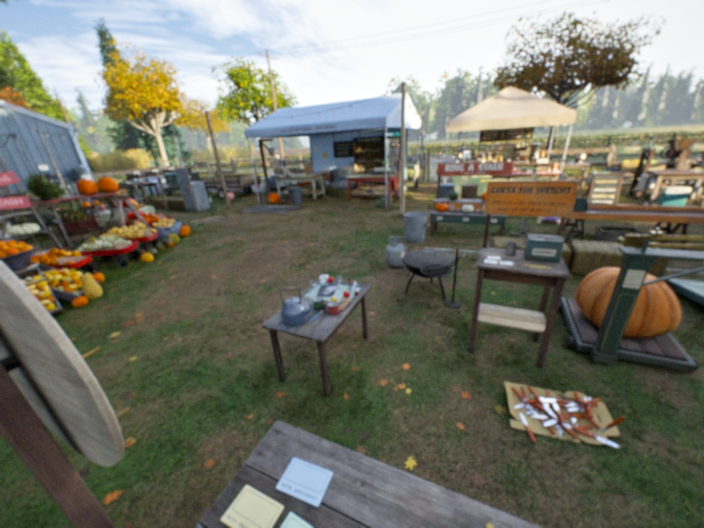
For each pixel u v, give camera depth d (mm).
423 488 781
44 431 774
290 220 7528
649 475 1593
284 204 9639
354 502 760
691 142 6774
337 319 2171
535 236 2269
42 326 545
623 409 1965
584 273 3751
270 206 9473
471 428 1912
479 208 5384
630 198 7513
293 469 844
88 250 4926
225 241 6157
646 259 1937
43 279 588
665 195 5816
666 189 5782
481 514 720
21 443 736
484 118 7888
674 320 2227
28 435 746
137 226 5674
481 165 5273
